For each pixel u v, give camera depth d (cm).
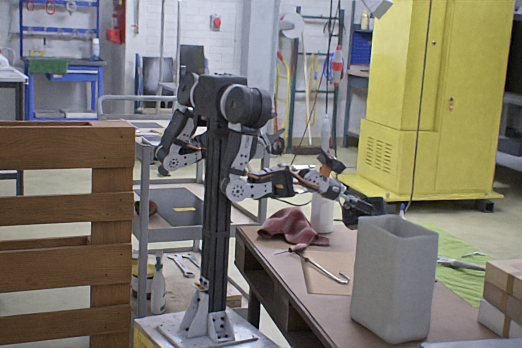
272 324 353.7
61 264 265.1
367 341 184.6
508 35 574.0
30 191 571.6
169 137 225.8
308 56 815.6
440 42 564.8
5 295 369.1
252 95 195.0
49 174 631.1
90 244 272.7
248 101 193.5
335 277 225.8
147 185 285.0
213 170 212.8
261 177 198.9
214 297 221.1
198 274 356.0
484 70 573.6
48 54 772.7
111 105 805.4
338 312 201.6
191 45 741.3
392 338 182.7
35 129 251.9
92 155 261.3
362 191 582.7
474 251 263.1
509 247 500.7
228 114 198.9
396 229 198.5
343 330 190.2
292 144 830.4
